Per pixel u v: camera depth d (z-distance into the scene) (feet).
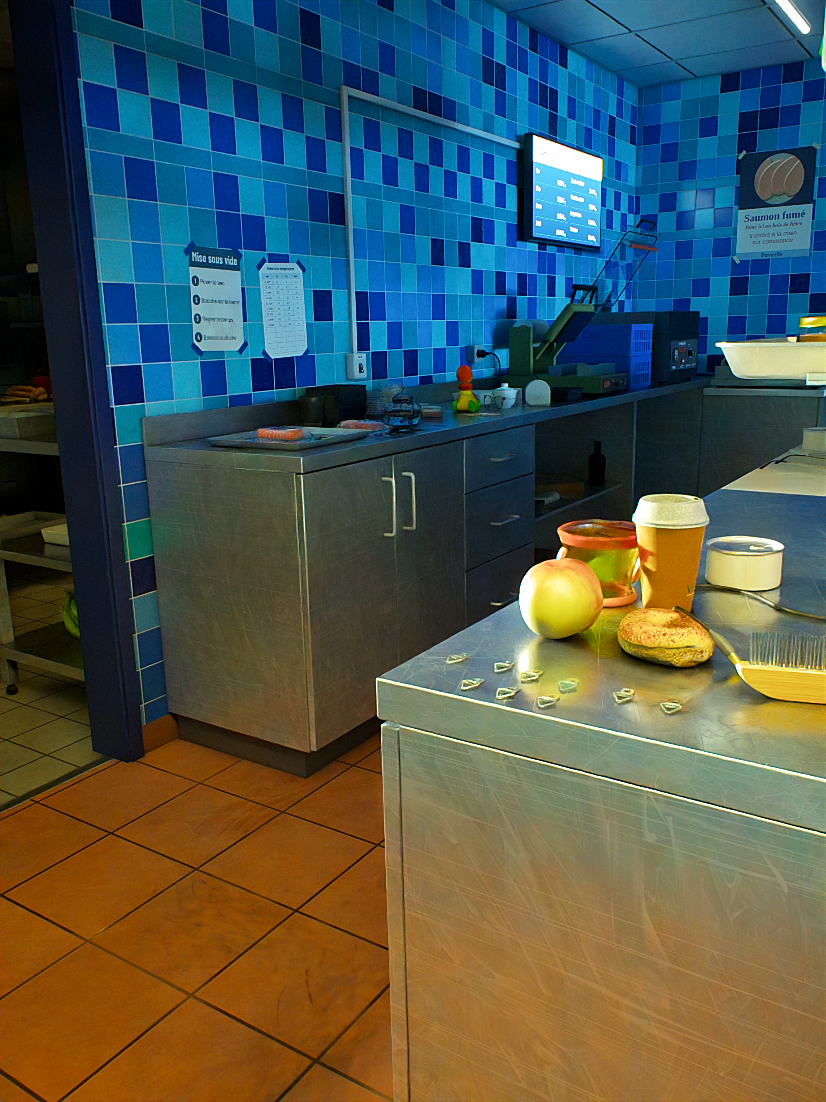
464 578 9.939
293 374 10.097
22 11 7.388
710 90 16.677
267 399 9.794
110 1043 5.267
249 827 7.531
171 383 8.672
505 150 13.442
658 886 2.313
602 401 12.609
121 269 8.062
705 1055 2.339
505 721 2.465
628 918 2.381
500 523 10.254
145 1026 5.390
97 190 7.773
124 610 8.448
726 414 16.330
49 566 9.433
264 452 7.798
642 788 2.282
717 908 2.236
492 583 10.498
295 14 9.520
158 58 8.148
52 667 9.722
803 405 15.600
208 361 9.032
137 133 8.048
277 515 7.717
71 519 8.413
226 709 8.581
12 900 6.630
